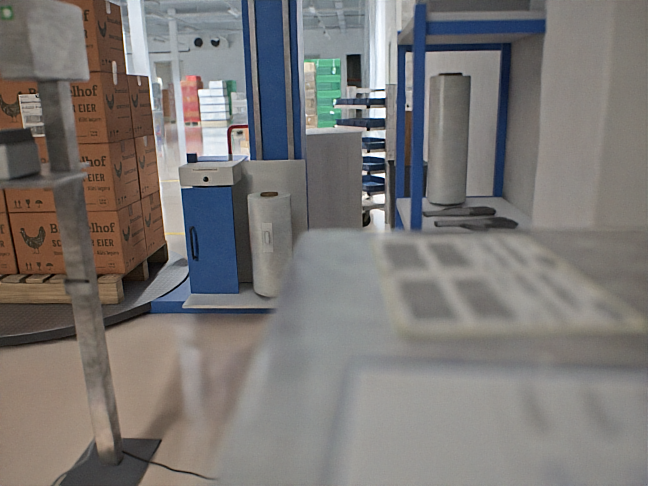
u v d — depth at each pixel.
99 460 1.641
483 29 1.389
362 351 0.422
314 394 0.363
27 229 2.796
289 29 2.624
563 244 0.701
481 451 0.293
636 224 0.979
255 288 2.721
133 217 2.939
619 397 0.339
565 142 1.097
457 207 1.853
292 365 0.403
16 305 2.810
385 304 0.516
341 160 3.680
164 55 35.587
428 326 0.461
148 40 35.373
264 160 2.773
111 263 2.824
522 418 0.322
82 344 1.525
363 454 0.294
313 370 0.395
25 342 2.469
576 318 0.468
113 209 2.738
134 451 1.710
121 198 2.786
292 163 2.765
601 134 0.941
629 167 0.951
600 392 0.346
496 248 0.686
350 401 0.346
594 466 0.277
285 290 0.560
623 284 0.551
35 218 2.777
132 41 13.845
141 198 3.052
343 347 0.430
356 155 3.707
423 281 0.572
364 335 0.450
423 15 1.370
